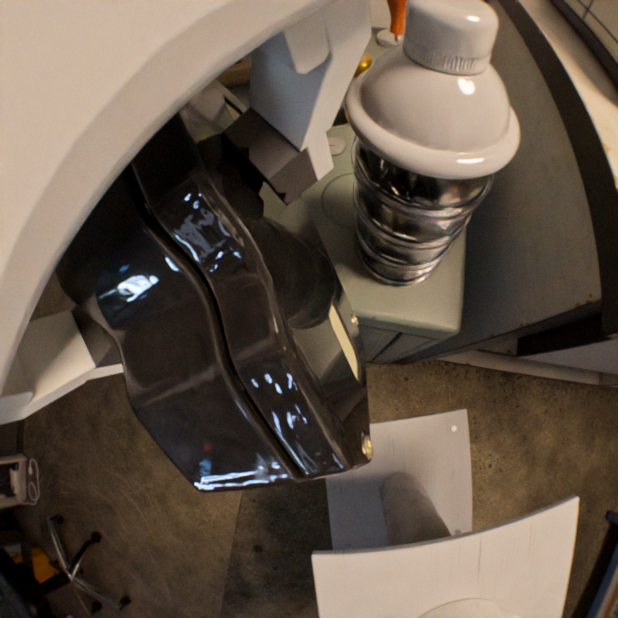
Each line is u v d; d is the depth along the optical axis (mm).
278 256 56
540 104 148
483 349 414
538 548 200
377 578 229
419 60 64
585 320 127
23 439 987
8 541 428
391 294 207
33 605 340
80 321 58
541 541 202
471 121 69
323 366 56
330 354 65
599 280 101
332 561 243
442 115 70
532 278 175
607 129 86
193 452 55
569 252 130
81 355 55
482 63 58
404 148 82
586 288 112
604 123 88
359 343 115
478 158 77
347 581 233
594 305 107
